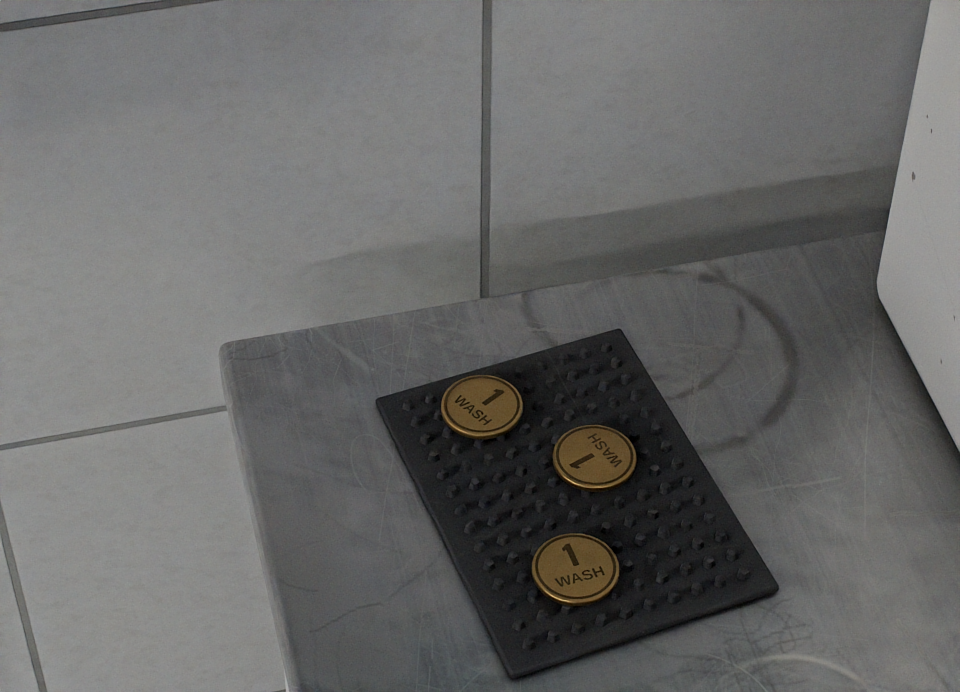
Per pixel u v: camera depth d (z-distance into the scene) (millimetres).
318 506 695
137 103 738
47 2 700
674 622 661
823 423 720
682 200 836
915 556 682
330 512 693
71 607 923
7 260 775
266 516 692
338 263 815
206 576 930
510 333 748
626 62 778
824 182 847
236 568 931
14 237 768
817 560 680
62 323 803
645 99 793
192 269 800
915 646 658
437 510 690
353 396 727
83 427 846
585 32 763
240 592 944
